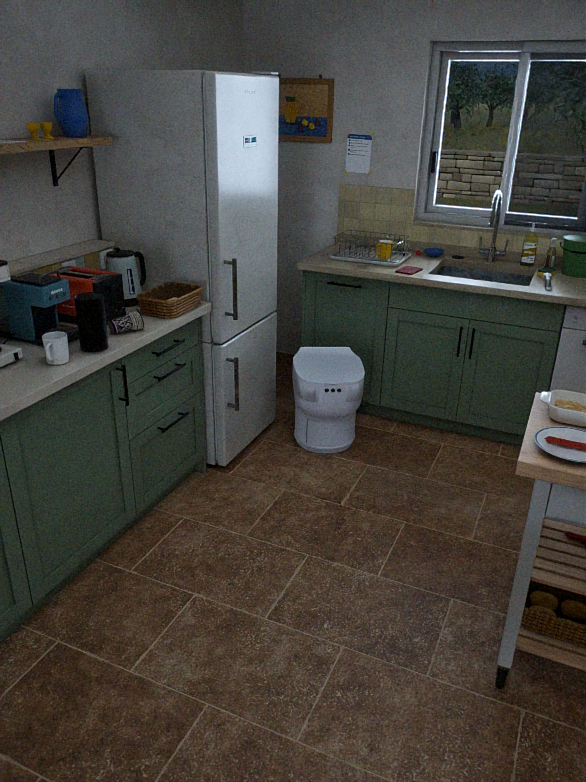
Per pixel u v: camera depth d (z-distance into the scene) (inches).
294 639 91.30
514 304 129.99
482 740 77.60
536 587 89.68
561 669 87.52
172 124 106.02
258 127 115.82
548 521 87.49
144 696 82.20
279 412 155.94
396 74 144.03
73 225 115.38
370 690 83.77
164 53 129.32
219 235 110.62
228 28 148.37
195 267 114.63
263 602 97.79
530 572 75.01
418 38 139.54
